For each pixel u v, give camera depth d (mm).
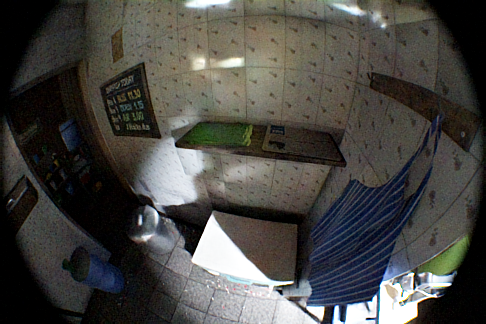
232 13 358
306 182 760
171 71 553
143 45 473
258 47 433
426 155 107
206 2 330
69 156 1430
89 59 516
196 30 420
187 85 586
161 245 1089
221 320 650
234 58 478
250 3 319
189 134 544
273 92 529
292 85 493
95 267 489
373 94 300
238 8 341
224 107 617
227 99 591
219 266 626
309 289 464
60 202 920
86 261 435
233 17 369
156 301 697
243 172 825
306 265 644
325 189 694
